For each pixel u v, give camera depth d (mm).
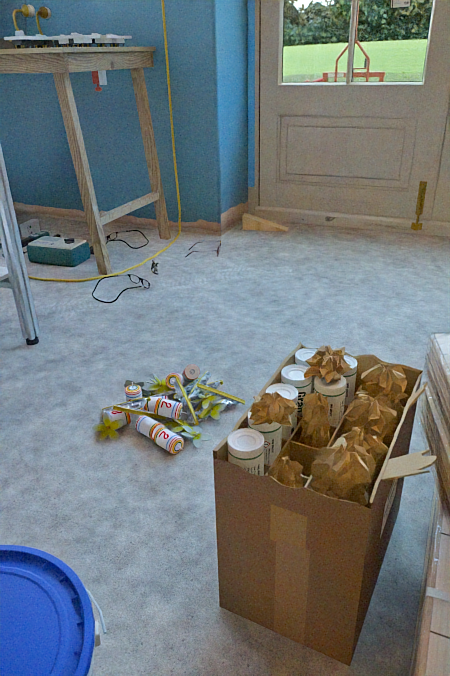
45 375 1495
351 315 1786
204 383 1366
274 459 789
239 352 1584
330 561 700
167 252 2392
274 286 2020
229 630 825
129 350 1610
